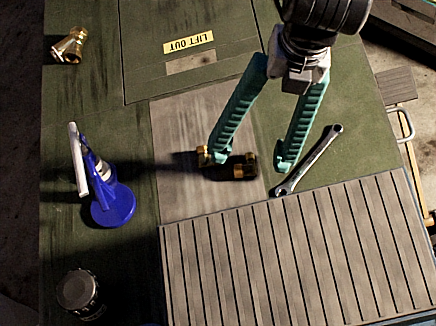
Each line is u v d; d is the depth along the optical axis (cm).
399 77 145.4
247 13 132.8
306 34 74.6
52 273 113.5
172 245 95.1
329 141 111.6
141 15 140.7
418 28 170.0
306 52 76.4
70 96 133.9
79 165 104.1
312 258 88.5
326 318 83.7
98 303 100.5
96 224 116.3
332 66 120.4
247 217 94.3
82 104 131.9
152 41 135.8
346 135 112.2
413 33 173.5
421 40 172.9
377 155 108.7
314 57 77.6
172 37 134.8
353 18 68.2
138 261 110.3
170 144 120.9
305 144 113.4
